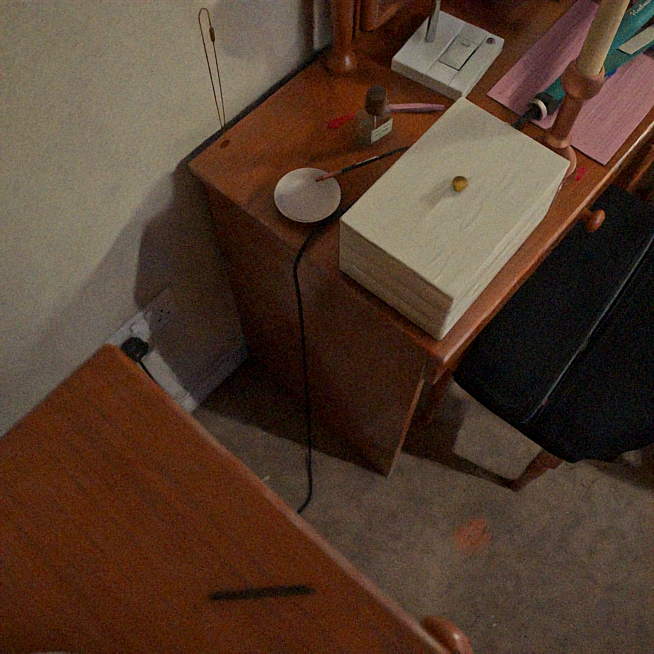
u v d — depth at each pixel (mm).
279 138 1018
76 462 373
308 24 1051
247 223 1052
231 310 1490
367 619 339
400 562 1487
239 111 1058
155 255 1131
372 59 1083
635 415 1156
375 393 1198
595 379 1165
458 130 871
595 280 1218
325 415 1556
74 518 360
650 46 1071
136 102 875
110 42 781
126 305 1157
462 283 779
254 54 998
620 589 1457
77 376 394
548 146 954
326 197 968
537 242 940
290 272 1072
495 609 1444
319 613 340
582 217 1050
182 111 956
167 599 343
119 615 340
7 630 337
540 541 1502
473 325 889
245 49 975
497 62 1080
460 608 1446
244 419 1625
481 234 806
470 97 1049
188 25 859
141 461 373
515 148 858
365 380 1186
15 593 344
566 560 1484
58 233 917
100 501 364
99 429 381
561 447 1149
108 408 386
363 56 1086
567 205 965
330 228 952
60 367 1120
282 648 333
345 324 1064
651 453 1581
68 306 1035
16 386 1058
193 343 1448
